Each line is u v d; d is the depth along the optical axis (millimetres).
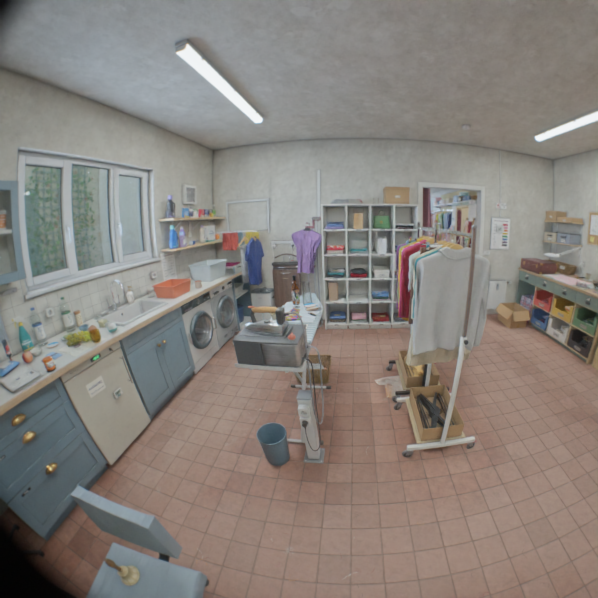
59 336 1024
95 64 791
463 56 1347
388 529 913
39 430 490
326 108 2392
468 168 3578
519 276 3772
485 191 3652
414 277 1509
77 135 1104
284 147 3465
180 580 295
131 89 1256
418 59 1461
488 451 1396
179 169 2656
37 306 885
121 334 1271
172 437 1377
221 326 2942
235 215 3648
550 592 352
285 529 883
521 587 438
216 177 3515
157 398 1573
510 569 552
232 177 3527
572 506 774
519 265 3906
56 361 772
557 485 959
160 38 860
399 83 1853
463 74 1592
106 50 732
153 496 848
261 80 1680
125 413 1186
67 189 1160
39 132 745
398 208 3655
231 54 1246
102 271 1600
